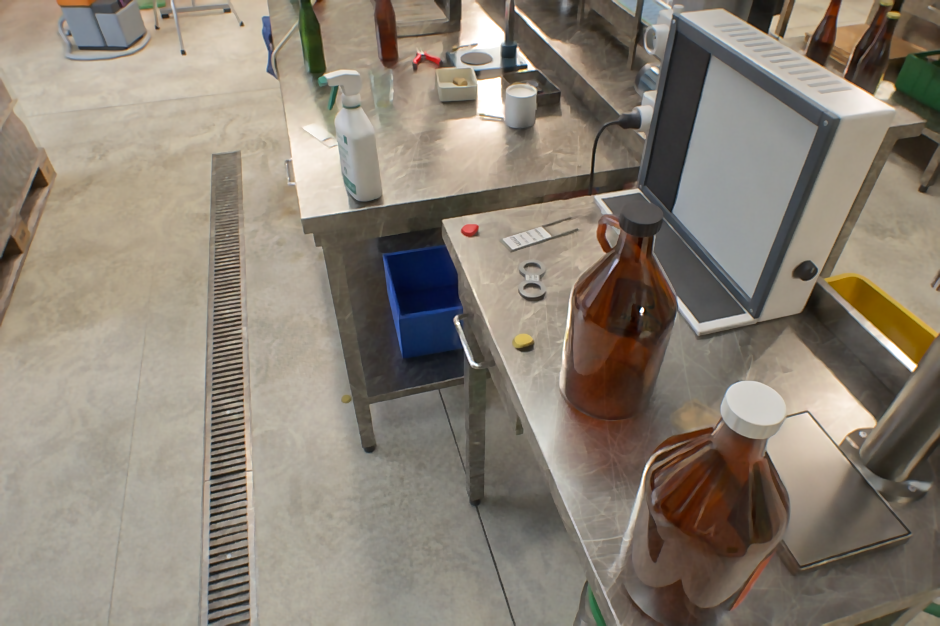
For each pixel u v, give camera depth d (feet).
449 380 5.950
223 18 15.116
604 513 2.416
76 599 5.128
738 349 3.041
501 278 3.434
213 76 12.655
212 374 6.908
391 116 5.202
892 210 9.129
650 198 3.879
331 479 5.929
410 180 4.479
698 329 3.088
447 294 6.773
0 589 5.189
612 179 4.628
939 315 7.524
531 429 2.722
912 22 11.739
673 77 3.424
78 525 5.600
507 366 2.967
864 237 8.657
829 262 6.134
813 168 2.575
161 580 5.239
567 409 2.781
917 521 2.388
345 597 5.132
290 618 5.013
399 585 5.201
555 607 5.068
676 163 3.553
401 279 6.673
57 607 5.082
